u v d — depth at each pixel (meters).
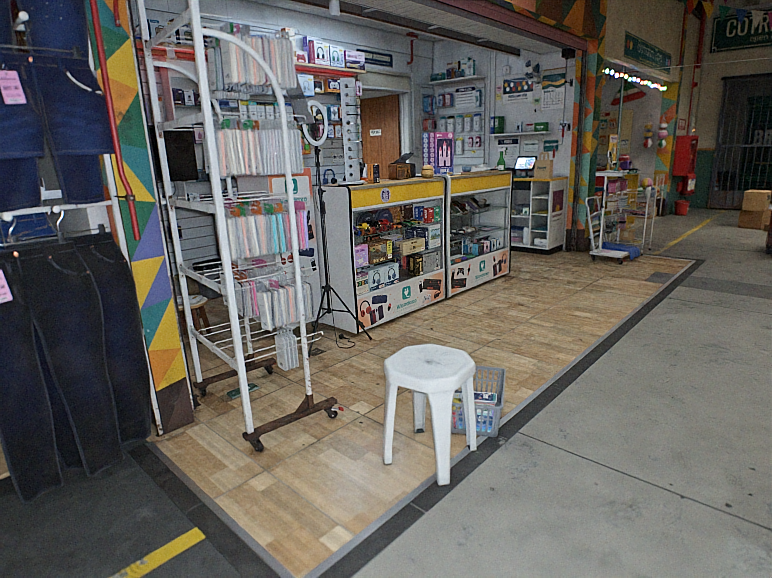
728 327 3.324
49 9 1.621
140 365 2.070
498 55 6.018
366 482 1.897
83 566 1.522
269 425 2.142
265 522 1.701
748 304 3.778
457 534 1.618
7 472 1.819
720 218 8.153
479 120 6.360
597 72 5.319
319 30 5.220
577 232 5.871
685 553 1.491
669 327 3.369
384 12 4.098
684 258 5.372
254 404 2.531
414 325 3.603
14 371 1.638
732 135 10.915
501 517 1.686
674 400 2.405
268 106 4.845
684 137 8.233
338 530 1.655
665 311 3.695
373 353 3.127
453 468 1.959
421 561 1.514
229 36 1.702
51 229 2.194
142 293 2.089
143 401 2.113
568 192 5.830
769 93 10.263
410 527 1.657
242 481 1.925
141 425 2.109
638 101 8.385
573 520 1.656
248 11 4.583
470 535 1.611
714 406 2.331
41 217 2.157
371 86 5.881
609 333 3.299
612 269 5.009
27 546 1.605
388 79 6.084
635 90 8.363
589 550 1.526
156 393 2.213
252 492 1.859
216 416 2.423
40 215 2.153
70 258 1.732
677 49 7.555
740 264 5.030
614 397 2.462
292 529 1.666
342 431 2.256
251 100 4.771
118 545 1.608
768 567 1.418
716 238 6.448
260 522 1.702
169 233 4.353
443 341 3.281
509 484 1.853
